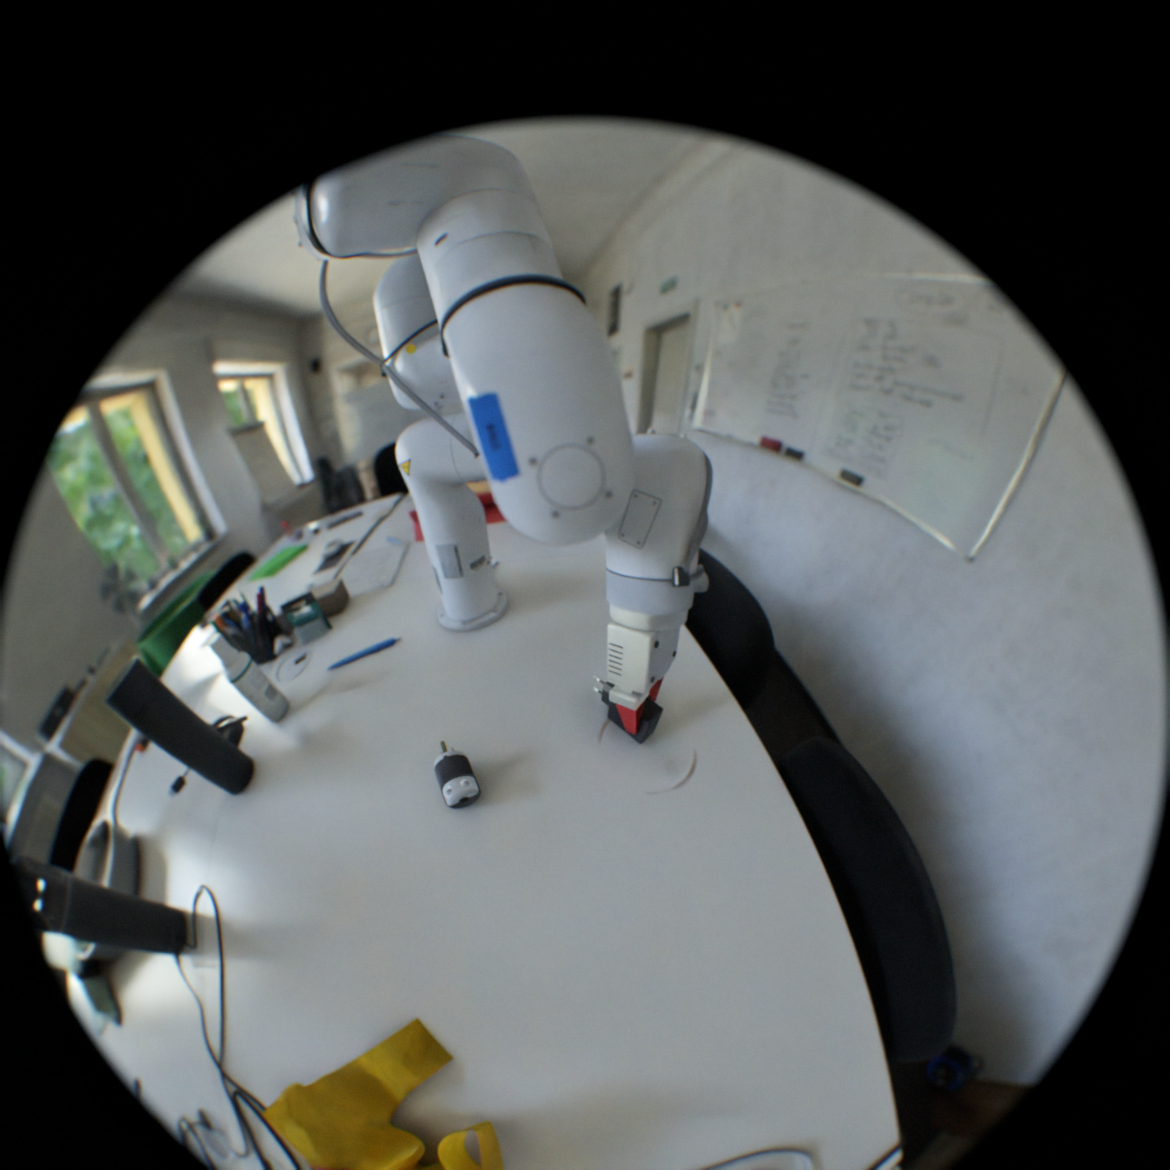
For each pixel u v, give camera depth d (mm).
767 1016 163
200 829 222
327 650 434
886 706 892
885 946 182
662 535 181
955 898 481
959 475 327
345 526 954
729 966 200
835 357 476
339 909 209
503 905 237
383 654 426
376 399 1578
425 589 541
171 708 151
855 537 859
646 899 245
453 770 276
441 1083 121
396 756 322
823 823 293
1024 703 312
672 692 396
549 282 56
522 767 324
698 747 346
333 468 3211
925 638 669
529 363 75
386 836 264
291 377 1557
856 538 856
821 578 1111
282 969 151
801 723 1293
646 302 1245
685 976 198
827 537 1001
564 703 378
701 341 1076
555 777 319
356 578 632
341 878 229
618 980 199
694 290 805
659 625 229
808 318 432
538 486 113
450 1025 161
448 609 449
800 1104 89
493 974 197
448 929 217
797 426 863
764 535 1393
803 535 1133
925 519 521
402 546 739
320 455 2910
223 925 152
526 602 509
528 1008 180
